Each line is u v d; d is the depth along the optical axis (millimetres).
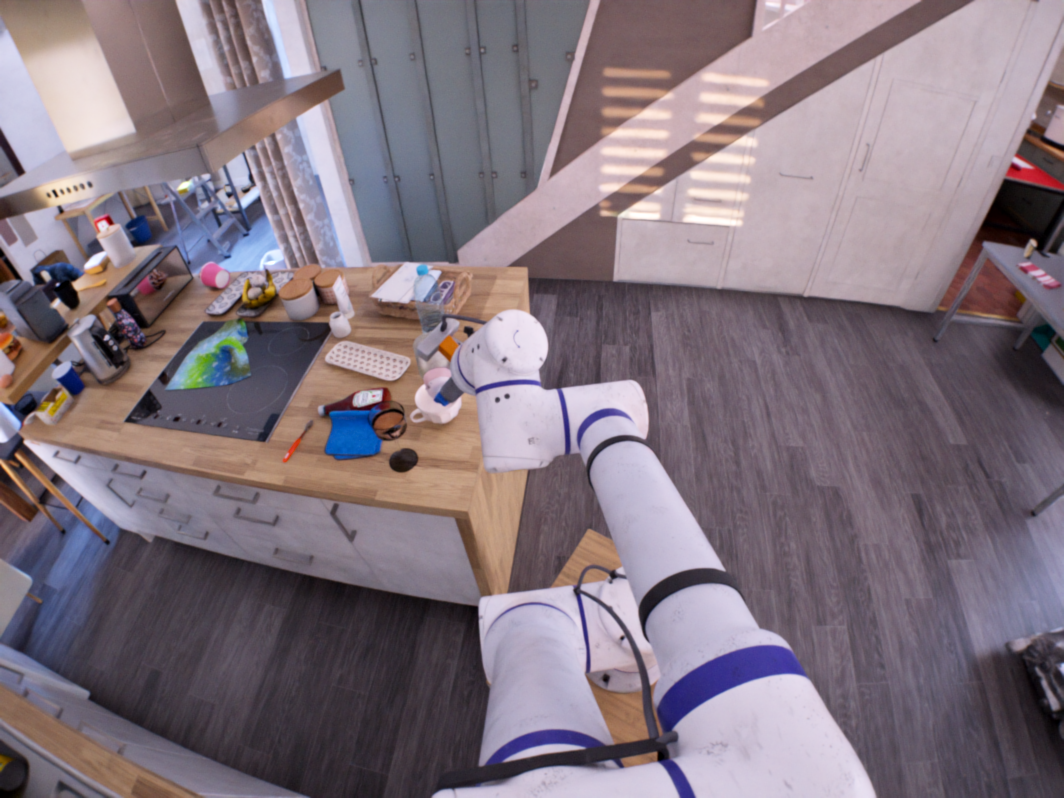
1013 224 3860
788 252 2822
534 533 2018
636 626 722
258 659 1673
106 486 1496
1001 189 3981
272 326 1651
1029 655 1295
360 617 1797
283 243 3300
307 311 1647
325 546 1500
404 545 1365
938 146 2091
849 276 2837
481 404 710
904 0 1639
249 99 981
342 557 1546
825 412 2330
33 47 703
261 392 1415
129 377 1538
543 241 3111
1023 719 1186
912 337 2687
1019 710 1211
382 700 1570
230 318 1725
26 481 2350
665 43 2123
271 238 4190
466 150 2735
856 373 2504
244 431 1307
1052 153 3191
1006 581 1561
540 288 3234
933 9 1623
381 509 1216
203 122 873
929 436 2148
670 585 368
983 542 1705
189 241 4437
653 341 2796
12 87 2988
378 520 1270
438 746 1453
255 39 2243
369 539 1381
